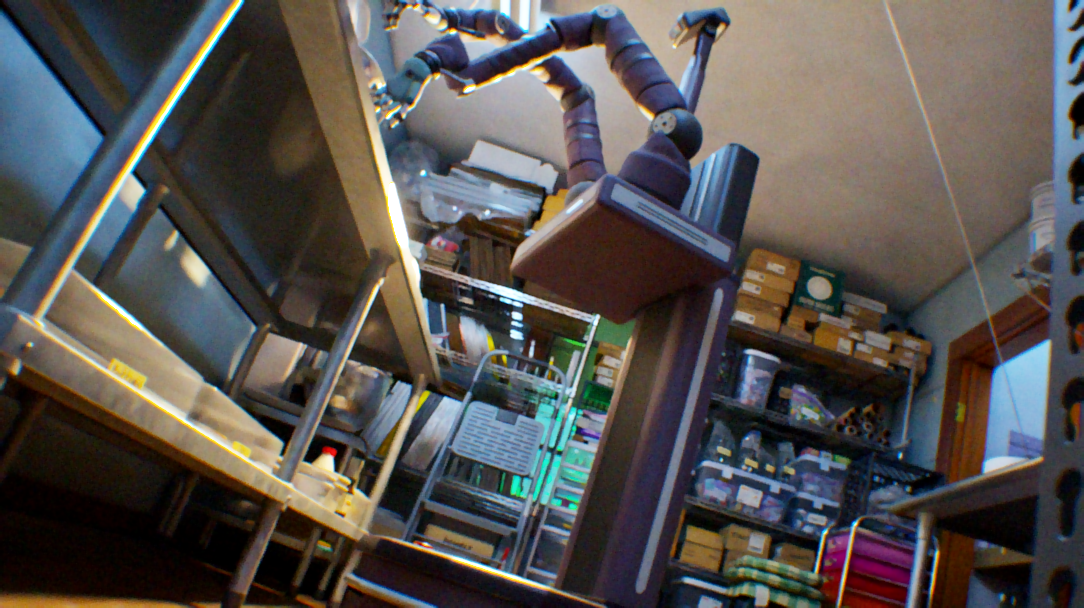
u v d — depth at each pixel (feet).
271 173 5.508
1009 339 10.300
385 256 5.955
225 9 2.794
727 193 5.428
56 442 6.562
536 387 11.657
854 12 8.353
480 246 12.161
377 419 11.005
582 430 11.608
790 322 12.117
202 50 2.737
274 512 5.208
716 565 10.641
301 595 9.360
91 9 4.202
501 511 12.260
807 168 11.175
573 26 5.355
